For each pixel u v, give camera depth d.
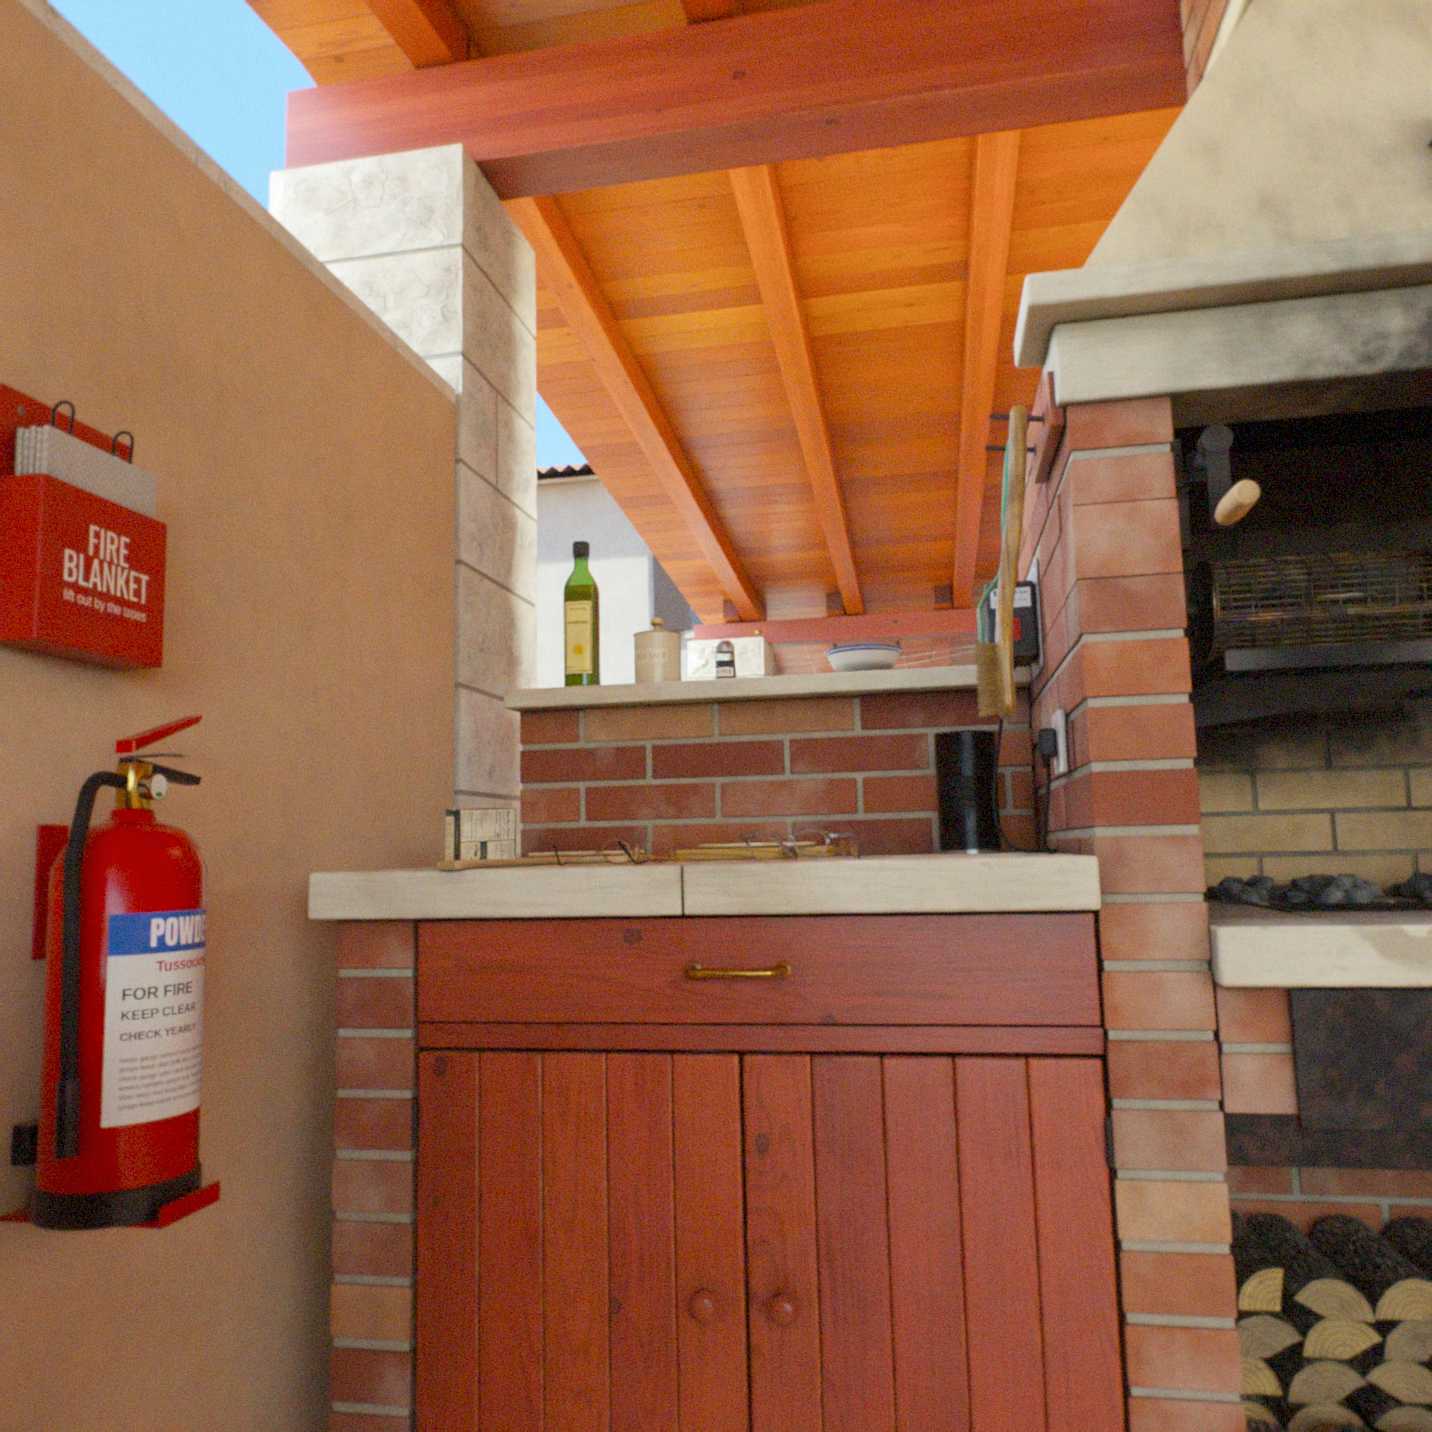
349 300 1.878
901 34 2.284
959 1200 1.282
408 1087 1.416
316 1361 1.637
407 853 1.995
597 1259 1.350
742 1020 1.348
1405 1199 1.790
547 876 1.374
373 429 1.941
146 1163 1.081
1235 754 1.890
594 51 2.414
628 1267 1.342
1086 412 1.346
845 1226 1.300
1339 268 1.246
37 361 1.200
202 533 1.463
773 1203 1.318
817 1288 1.300
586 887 1.363
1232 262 1.269
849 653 2.010
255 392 1.596
